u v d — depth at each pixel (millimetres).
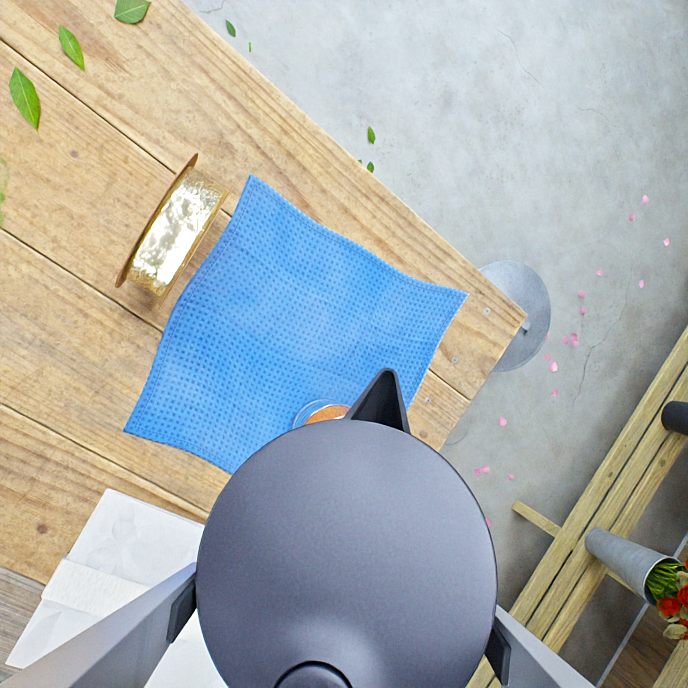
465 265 632
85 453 515
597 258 1825
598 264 1829
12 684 79
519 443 1810
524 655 122
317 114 1438
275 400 572
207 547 145
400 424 165
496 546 1832
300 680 129
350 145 1480
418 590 139
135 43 486
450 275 627
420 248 609
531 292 1370
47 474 506
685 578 1302
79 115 478
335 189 567
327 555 142
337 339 587
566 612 1644
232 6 1332
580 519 1615
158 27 491
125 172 496
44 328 490
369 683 130
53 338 493
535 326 1386
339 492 149
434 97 1547
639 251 1885
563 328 1813
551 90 1678
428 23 1513
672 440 1708
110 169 492
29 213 474
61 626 516
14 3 451
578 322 1831
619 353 1913
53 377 497
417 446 155
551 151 1707
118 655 99
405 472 152
